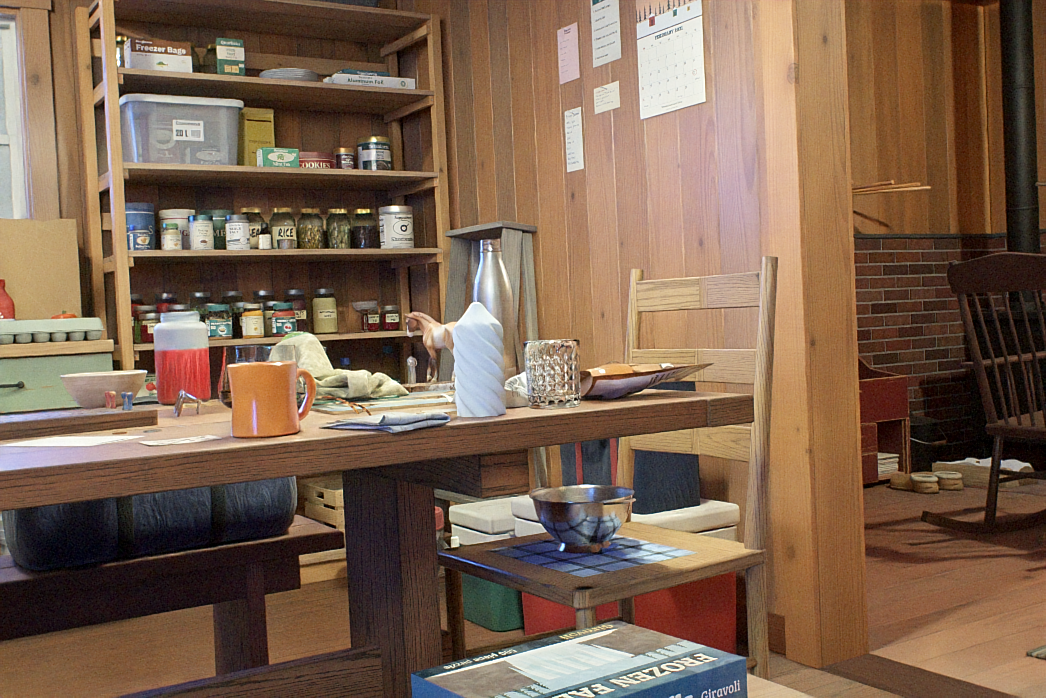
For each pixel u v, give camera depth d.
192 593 2.275
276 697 1.760
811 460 2.745
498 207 3.950
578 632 1.375
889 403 5.403
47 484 1.176
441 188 4.176
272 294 4.153
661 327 3.222
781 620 2.877
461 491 1.573
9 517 2.188
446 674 1.236
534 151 3.735
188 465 1.254
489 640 3.129
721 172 2.974
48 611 2.131
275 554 2.343
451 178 4.229
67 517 2.133
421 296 4.493
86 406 1.792
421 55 4.379
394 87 4.139
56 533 2.120
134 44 3.683
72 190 3.890
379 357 4.502
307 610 3.553
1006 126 5.644
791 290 2.759
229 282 4.181
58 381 3.372
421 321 2.400
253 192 4.228
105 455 1.254
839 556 2.797
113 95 3.560
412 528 1.783
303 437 1.353
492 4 3.909
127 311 3.584
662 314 3.215
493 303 2.184
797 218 2.728
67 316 3.535
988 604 3.258
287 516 2.391
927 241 6.199
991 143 6.512
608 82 3.370
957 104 6.384
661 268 3.207
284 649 3.134
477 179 4.069
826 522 2.772
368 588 1.882
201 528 2.283
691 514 2.735
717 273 3.009
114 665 3.057
